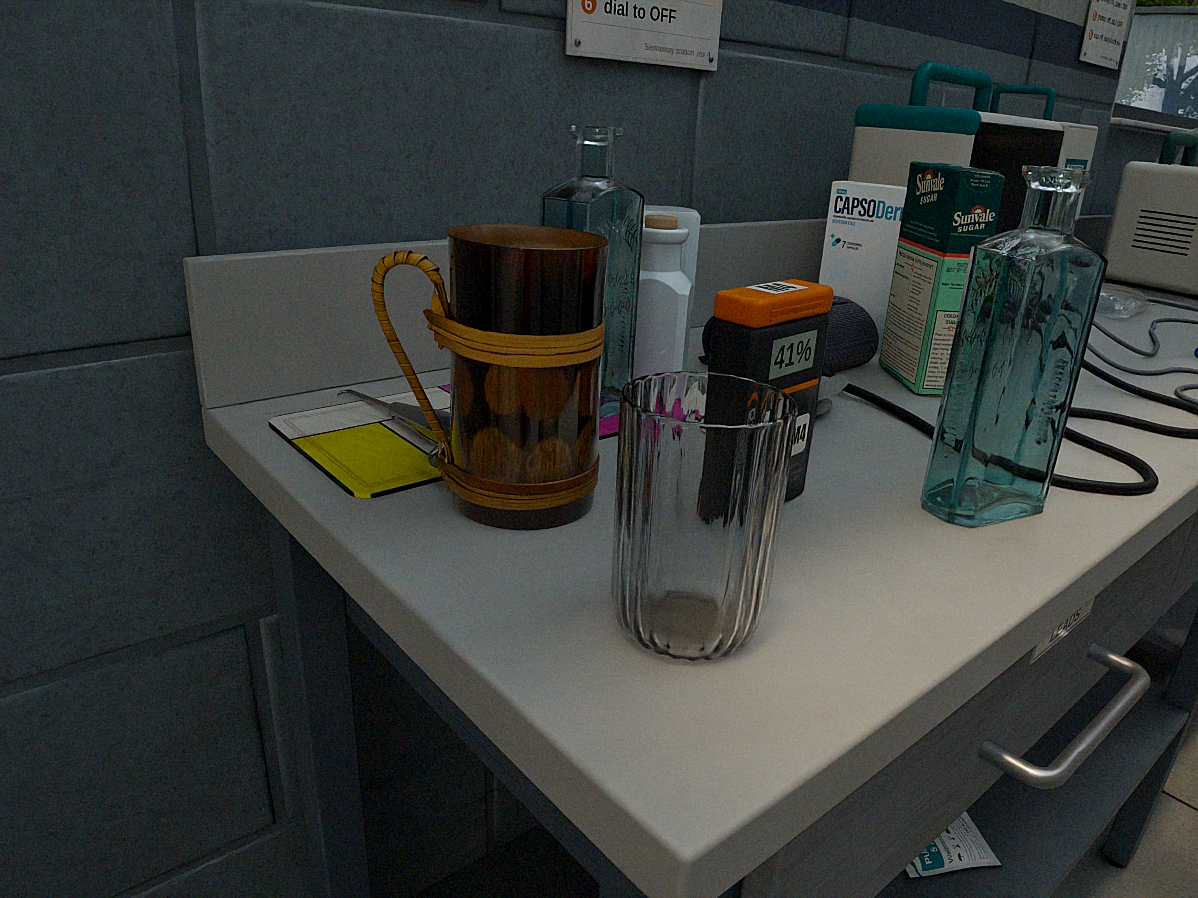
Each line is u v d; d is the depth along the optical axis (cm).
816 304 42.3
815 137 90.8
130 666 60.2
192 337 54.4
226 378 55.6
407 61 59.4
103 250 50.8
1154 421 64.2
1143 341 90.9
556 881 85.3
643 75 73.3
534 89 66.8
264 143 54.9
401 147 61.2
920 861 88.5
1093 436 60.0
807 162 91.2
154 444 56.6
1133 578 55.9
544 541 41.1
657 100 75.2
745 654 33.3
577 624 34.6
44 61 45.6
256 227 56.4
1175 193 118.9
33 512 52.8
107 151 49.1
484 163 66.1
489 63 63.5
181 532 59.7
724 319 40.5
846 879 37.7
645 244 59.1
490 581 37.4
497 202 68.0
